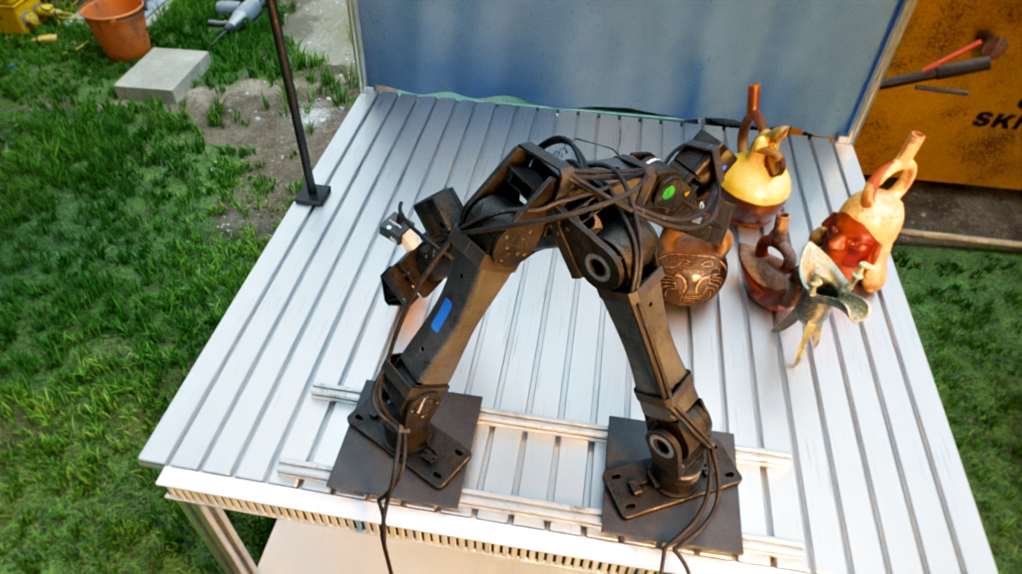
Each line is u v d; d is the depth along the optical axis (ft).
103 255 8.221
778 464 3.330
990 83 7.937
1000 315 7.801
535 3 5.165
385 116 5.548
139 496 6.047
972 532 3.122
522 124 5.492
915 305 7.890
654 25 5.167
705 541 2.989
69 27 12.287
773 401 3.628
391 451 3.234
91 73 11.234
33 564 5.595
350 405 3.563
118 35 11.205
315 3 13.415
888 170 3.778
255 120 10.405
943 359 7.237
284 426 3.465
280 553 4.950
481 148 5.270
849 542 3.083
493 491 3.235
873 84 5.011
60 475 6.126
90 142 9.928
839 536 3.102
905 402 3.636
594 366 3.774
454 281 2.819
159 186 9.213
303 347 3.831
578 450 3.399
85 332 7.376
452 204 3.379
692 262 3.865
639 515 3.052
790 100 5.364
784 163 4.274
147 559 5.651
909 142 3.718
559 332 3.944
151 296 7.687
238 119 10.329
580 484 3.269
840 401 3.634
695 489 3.104
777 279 3.958
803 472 3.332
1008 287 8.130
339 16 13.031
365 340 3.875
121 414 6.649
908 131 8.619
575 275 2.705
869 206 3.924
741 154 4.543
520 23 5.308
